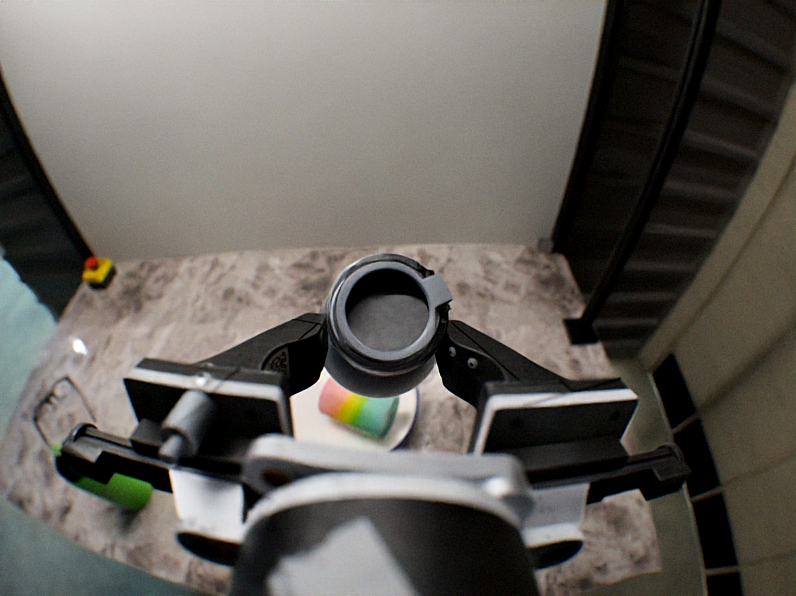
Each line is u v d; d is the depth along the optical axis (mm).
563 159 630
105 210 684
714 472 826
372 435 464
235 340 634
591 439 80
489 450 77
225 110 547
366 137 608
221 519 58
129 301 710
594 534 382
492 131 596
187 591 785
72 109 478
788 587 348
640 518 385
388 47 484
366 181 679
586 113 545
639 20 471
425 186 688
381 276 134
